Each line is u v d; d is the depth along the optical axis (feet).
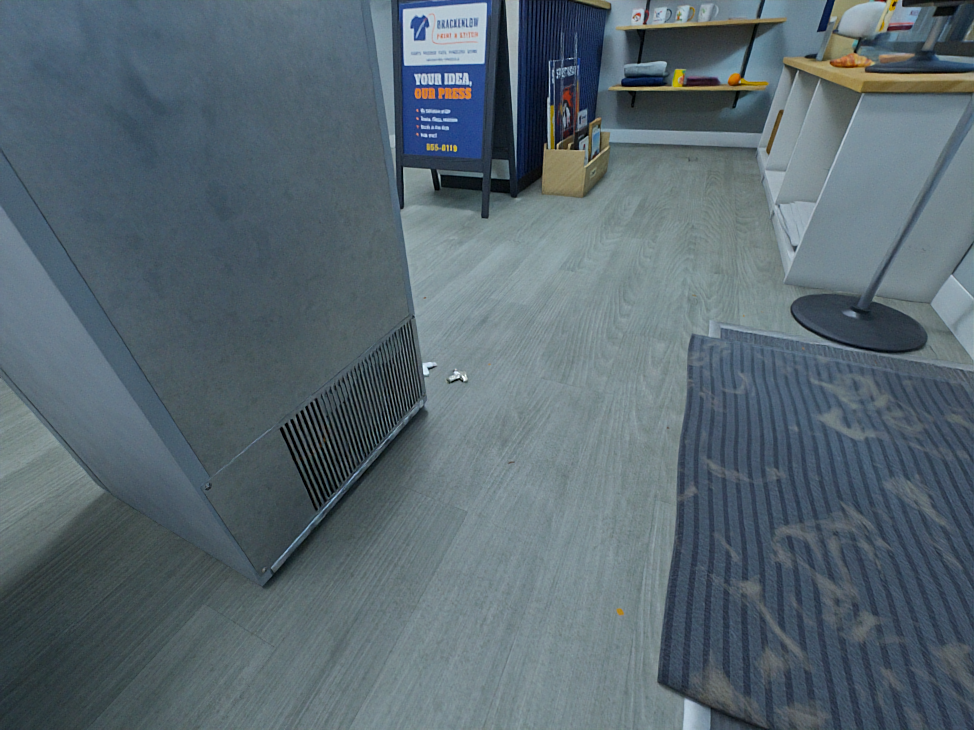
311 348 2.075
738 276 4.962
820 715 1.699
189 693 1.851
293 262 1.859
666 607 2.043
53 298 1.229
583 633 1.993
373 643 1.987
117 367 1.351
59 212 1.142
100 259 1.246
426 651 1.953
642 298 4.604
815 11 9.201
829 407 3.132
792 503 2.495
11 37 0.995
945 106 3.549
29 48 1.024
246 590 2.203
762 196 7.468
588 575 2.211
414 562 2.296
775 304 4.412
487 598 2.134
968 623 1.960
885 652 1.877
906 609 2.016
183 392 1.560
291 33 1.602
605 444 2.934
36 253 1.120
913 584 2.107
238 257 1.626
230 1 1.391
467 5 5.902
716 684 1.792
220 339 1.640
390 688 1.844
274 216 1.722
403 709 1.783
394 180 2.327
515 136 7.462
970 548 2.244
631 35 10.697
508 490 2.653
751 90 10.331
